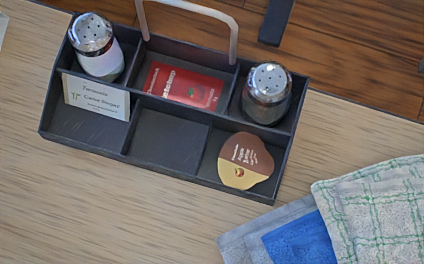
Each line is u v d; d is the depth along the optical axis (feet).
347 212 1.934
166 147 2.172
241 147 2.117
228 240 2.030
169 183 2.154
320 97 2.227
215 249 2.099
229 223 2.120
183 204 2.137
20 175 2.164
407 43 4.884
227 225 2.119
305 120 2.207
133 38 2.194
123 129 2.188
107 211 2.132
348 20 4.934
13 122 2.210
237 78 2.177
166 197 2.143
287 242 1.980
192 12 4.956
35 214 2.130
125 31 2.158
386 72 4.827
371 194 1.962
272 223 2.068
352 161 2.170
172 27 4.926
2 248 2.103
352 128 2.199
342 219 1.953
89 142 2.177
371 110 2.215
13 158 2.178
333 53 4.867
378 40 4.891
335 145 2.184
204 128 2.188
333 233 1.942
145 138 2.180
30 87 2.241
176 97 2.199
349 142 2.187
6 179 2.160
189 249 2.100
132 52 2.258
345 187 1.958
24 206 2.137
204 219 2.124
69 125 2.193
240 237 2.046
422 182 1.985
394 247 1.905
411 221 1.924
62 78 2.113
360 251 1.886
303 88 2.169
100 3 4.978
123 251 2.099
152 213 2.130
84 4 4.977
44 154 2.181
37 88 2.240
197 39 4.900
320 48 4.877
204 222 2.121
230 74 2.236
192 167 2.154
